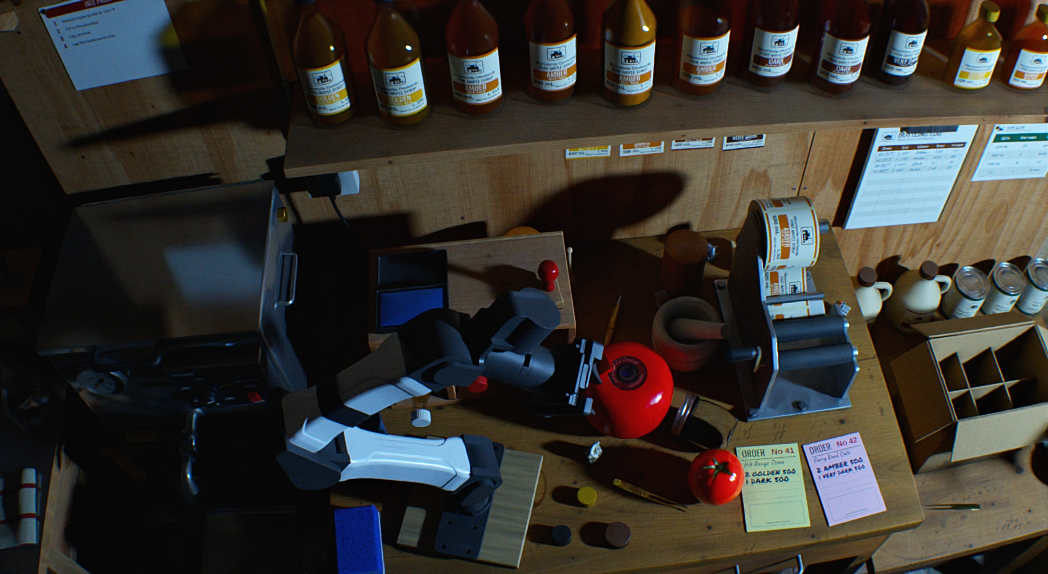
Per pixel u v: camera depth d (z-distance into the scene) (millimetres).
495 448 1391
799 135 1448
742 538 1285
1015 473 1574
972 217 1665
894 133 1427
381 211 1537
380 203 1519
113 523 2054
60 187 1544
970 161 1521
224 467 1697
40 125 1284
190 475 1326
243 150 1386
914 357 1525
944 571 2057
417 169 1458
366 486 1381
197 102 1291
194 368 1219
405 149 1172
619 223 1611
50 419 1481
